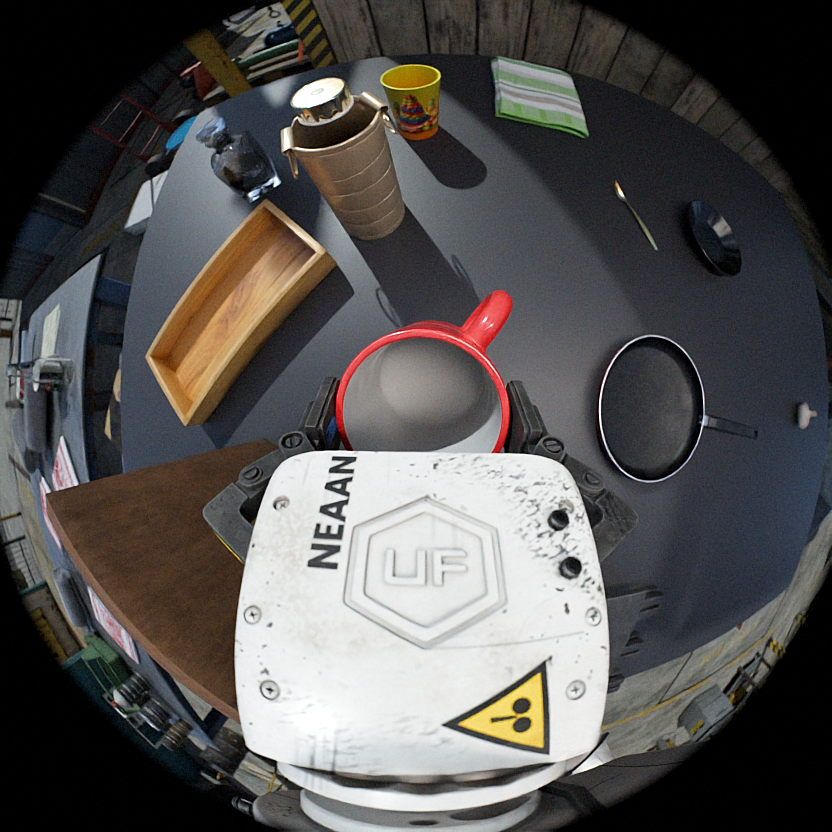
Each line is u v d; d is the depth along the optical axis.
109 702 1.042
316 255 0.362
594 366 0.392
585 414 0.396
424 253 0.403
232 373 0.406
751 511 0.370
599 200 0.377
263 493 0.120
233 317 0.418
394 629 0.062
